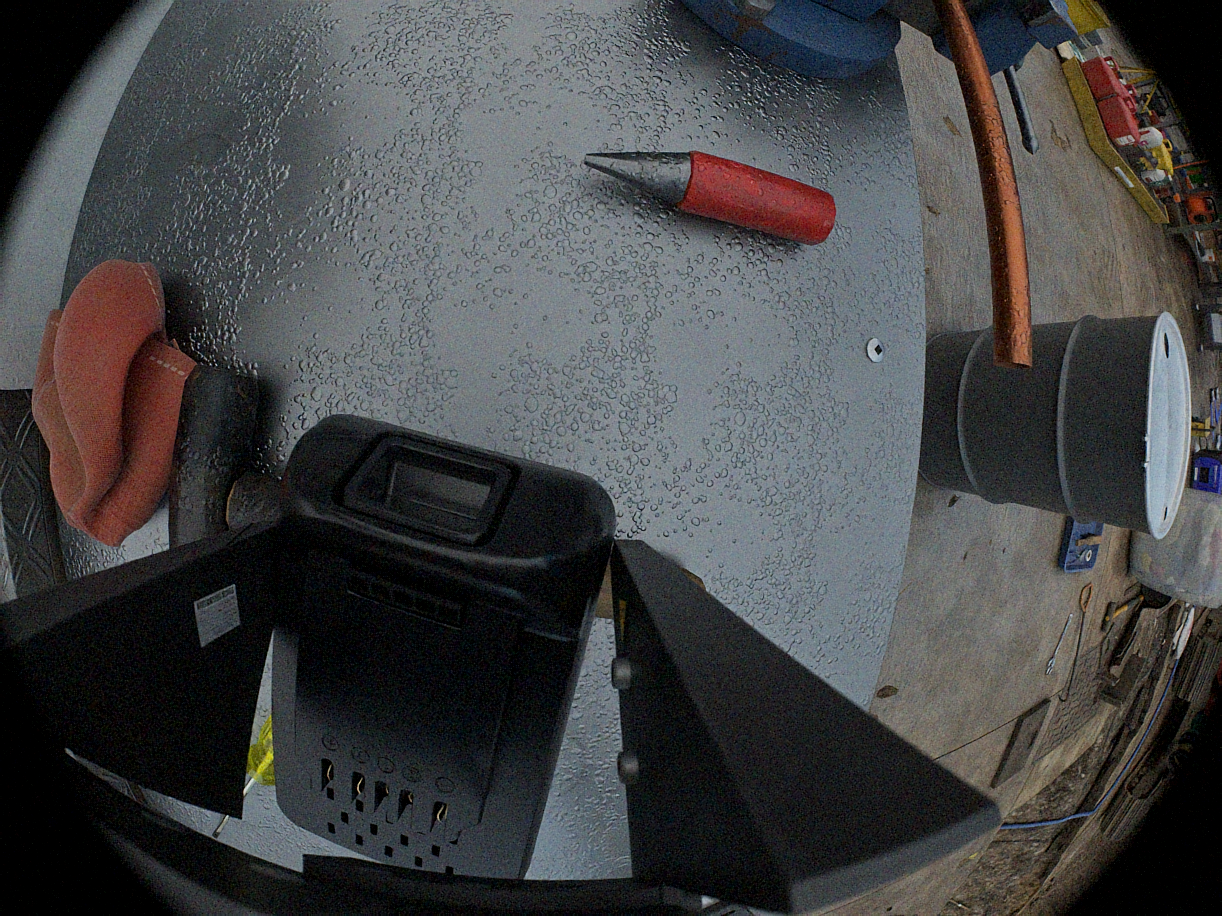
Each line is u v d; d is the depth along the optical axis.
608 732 0.271
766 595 0.284
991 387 0.938
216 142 0.194
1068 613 1.590
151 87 0.169
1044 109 1.390
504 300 0.241
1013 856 3.221
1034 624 1.510
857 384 0.287
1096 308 1.494
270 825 0.226
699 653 0.057
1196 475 2.032
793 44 0.235
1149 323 0.559
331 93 0.208
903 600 1.297
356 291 0.225
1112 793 2.895
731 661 0.055
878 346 0.284
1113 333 0.641
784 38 0.231
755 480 0.276
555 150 0.239
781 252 0.270
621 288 0.253
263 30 0.188
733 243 0.263
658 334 0.259
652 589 0.081
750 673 0.052
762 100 0.261
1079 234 1.449
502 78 0.229
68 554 0.184
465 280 0.236
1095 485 0.676
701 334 0.263
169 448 0.184
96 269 0.144
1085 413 0.678
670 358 0.261
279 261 0.213
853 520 0.294
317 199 0.215
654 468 0.263
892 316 0.290
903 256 0.289
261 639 0.089
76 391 0.139
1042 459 0.804
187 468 0.173
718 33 0.252
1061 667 1.641
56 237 0.150
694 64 0.250
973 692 1.447
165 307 0.198
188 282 0.201
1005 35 0.189
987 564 1.381
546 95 0.235
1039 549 1.462
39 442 0.166
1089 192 1.484
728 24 0.239
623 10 0.238
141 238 0.188
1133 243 1.634
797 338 0.276
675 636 0.062
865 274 0.283
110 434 0.148
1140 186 1.507
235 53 0.186
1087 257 1.468
